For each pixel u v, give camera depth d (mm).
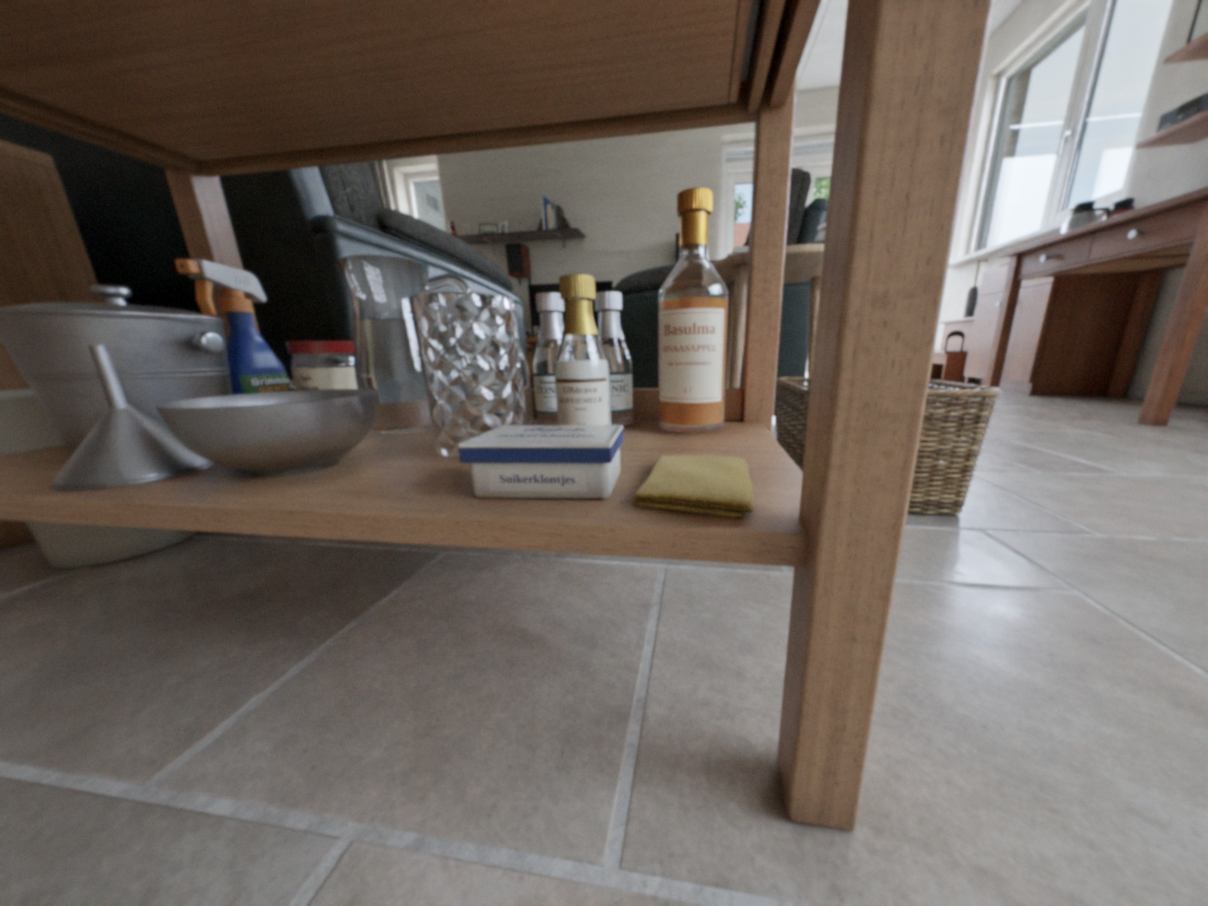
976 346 2568
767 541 213
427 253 955
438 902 211
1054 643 384
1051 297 2043
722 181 4092
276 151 523
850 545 192
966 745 288
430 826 245
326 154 531
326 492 289
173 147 510
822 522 191
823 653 209
